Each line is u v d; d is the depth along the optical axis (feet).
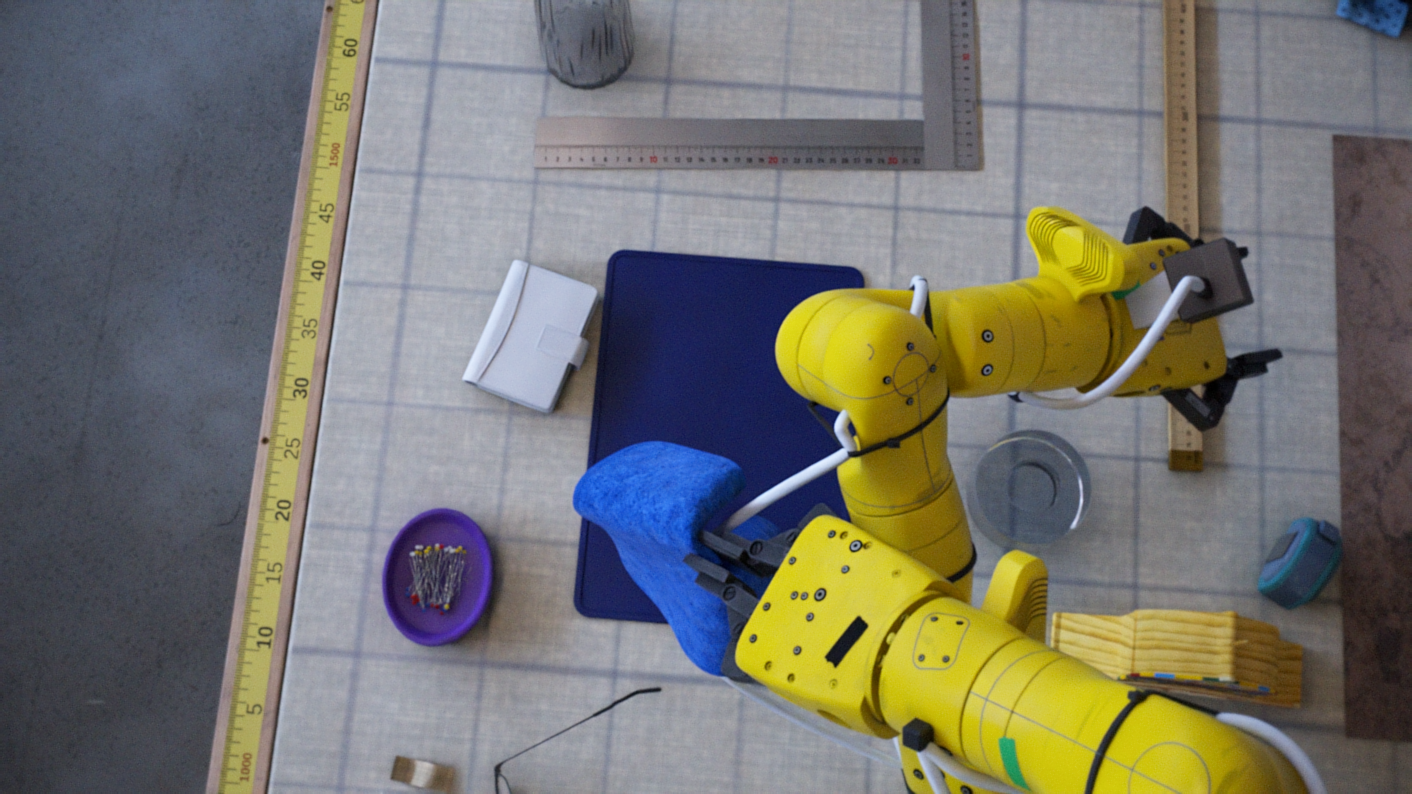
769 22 4.483
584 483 3.272
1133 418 4.199
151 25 7.699
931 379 3.031
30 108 7.590
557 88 4.432
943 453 3.159
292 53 7.663
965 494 4.148
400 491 4.148
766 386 4.212
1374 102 4.425
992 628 2.598
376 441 4.181
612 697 4.017
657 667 4.036
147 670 6.931
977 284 4.291
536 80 4.438
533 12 4.489
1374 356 4.237
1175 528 4.126
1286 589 3.930
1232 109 4.419
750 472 4.154
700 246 4.317
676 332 4.249
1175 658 3.669
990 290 3.246
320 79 4.439
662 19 4.484
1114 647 3.935
